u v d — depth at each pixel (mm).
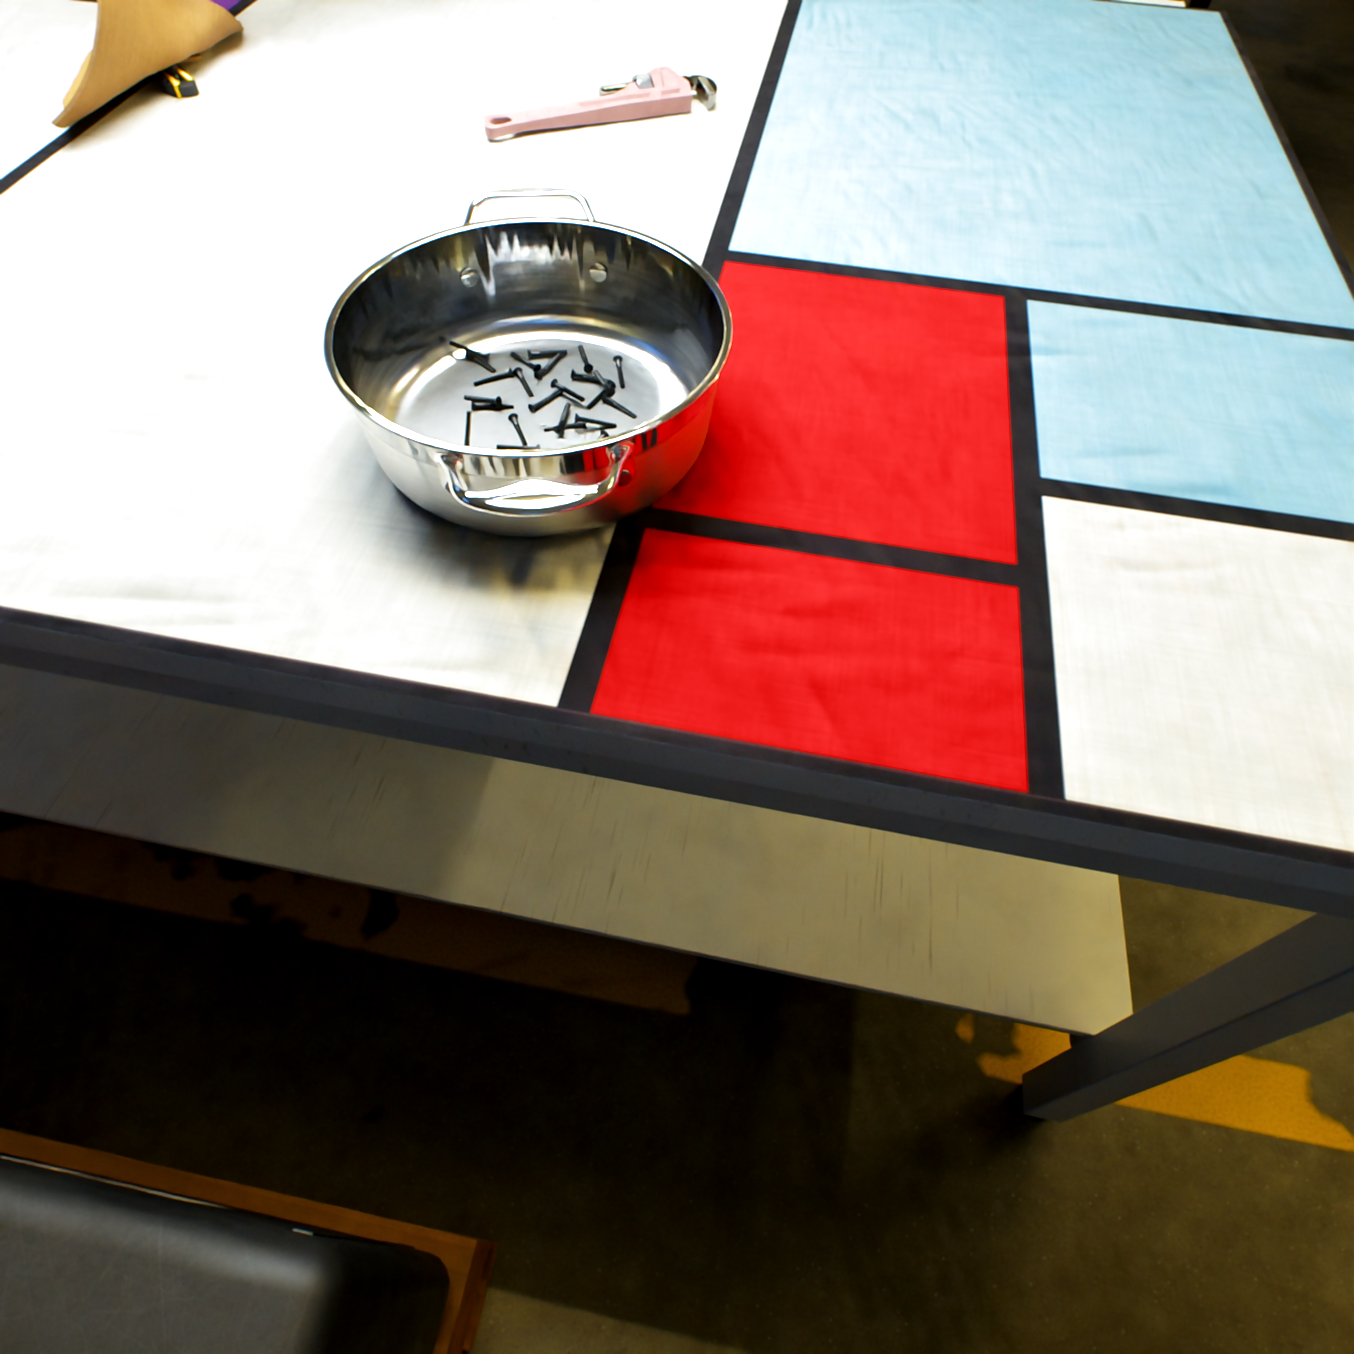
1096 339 735
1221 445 658
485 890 1014
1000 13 1168
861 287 774
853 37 1109
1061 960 981
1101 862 528
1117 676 530
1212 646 545
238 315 730
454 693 513
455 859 1036
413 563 572
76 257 776
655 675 523
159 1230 552
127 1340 515
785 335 729
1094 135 960
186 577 561
